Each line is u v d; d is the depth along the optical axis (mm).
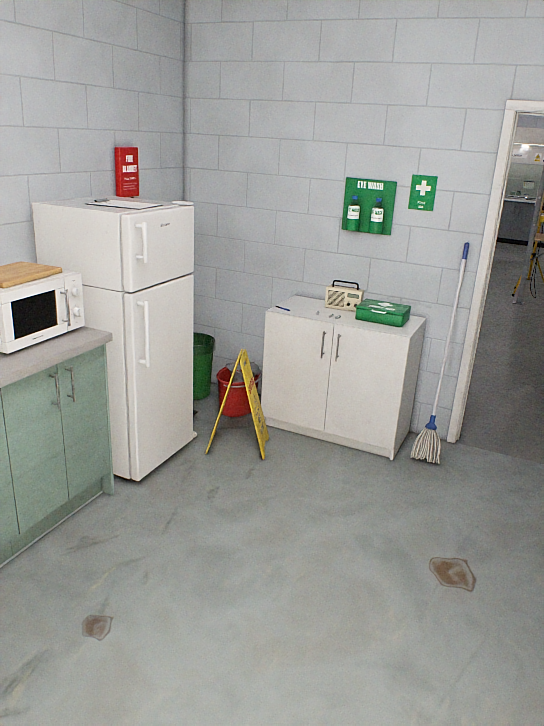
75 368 2623
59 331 2632
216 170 3963
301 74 3525
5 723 1858
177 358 3246
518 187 12187
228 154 3890
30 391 2402
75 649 2150
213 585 2505
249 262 4073
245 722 1918
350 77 3410
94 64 3113
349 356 3461
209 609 2376
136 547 2704
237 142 3836
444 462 3585
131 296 2769
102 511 2942
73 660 2104
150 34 3464
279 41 3518
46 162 2960
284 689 2044
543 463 3635
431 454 3541
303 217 3803
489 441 3872
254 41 3583
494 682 2111
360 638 2277
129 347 2868
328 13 3350
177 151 3954
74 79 3010
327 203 3706
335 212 3702
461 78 3165
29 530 2648
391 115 3380
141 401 3011
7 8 2570
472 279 3471
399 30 3221
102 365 2791
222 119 3831
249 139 3795
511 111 3101
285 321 3571
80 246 2804
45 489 2599
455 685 2093
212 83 3783
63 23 2868
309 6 3382
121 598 2403
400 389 3387
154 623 2290
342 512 3050
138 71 3439
